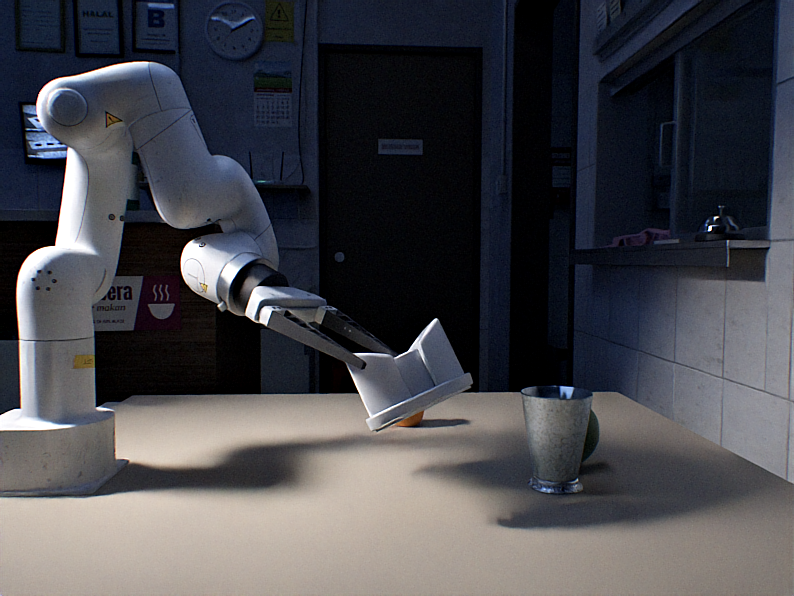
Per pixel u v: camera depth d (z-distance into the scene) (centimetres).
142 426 111.5
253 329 204.7
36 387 80.5
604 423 115.0
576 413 78.5
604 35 185.8
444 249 379.0
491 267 371.7
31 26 356.6
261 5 363.7
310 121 368.6
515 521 71.3
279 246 369.4
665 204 379.4
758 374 117.9
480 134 373.5
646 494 80.0
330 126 371.4
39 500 77.3
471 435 106.5
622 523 71.0
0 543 65.6
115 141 87.7
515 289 314.7
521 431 109.2
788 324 109.6
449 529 69.1
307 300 82.0
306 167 369.9
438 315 380.9
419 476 86.0
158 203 82.9
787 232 109.9
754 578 59.0
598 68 199.8
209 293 83.3
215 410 123.5
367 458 93.8
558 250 381.0
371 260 376.8
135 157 153.3
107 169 92.2
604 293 194.1
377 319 378.9
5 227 150.3
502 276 341.1
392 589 56.4
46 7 356.5
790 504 77.2
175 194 81.5
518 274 314.4
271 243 88.9
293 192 367.3
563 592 56.1
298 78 367.0
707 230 124.2
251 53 362.0
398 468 89.3
